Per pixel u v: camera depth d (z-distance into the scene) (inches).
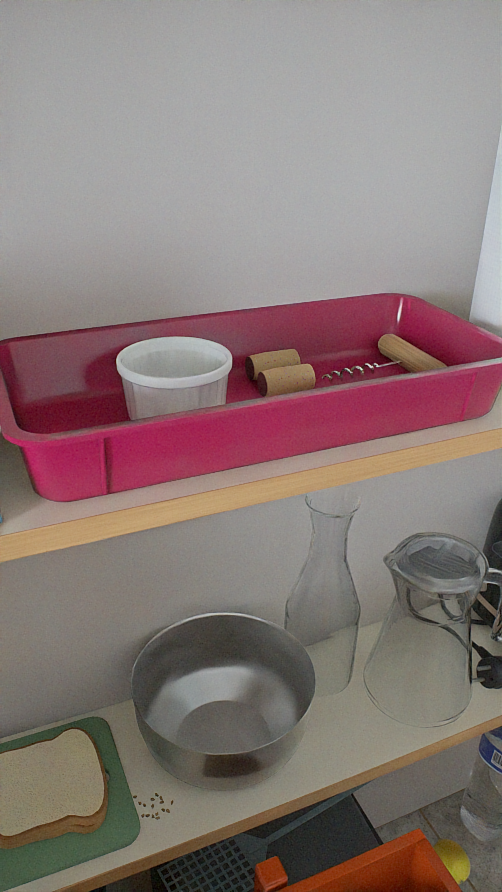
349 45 22.07
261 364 24.12
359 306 26.39
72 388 23.07
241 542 30.06
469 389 21.40
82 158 20.49
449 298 28.50
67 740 28.15
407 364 25.16
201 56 20.48
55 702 30.02
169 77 20.40
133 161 21.11
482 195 26.81
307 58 21.74
